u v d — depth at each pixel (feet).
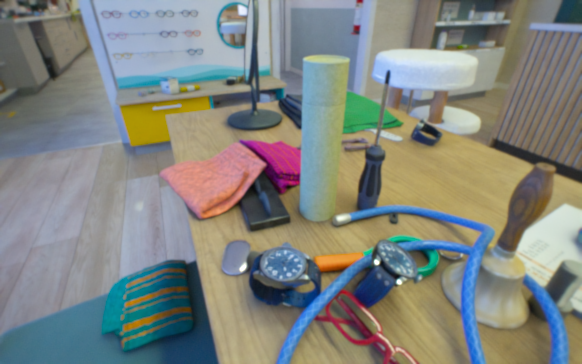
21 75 12.482
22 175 6.689
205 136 2.308
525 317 0.939
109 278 4.141
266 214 1.440
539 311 0.950
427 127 2.251
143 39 7.226
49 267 4.320
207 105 7.533
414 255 1.200
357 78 10.644
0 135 8.793
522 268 0.910
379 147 1.293
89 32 6.808
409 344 0.885
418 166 1.865
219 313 0.976
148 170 6.873
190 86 7.278
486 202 1.521
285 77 15.820
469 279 0.889
